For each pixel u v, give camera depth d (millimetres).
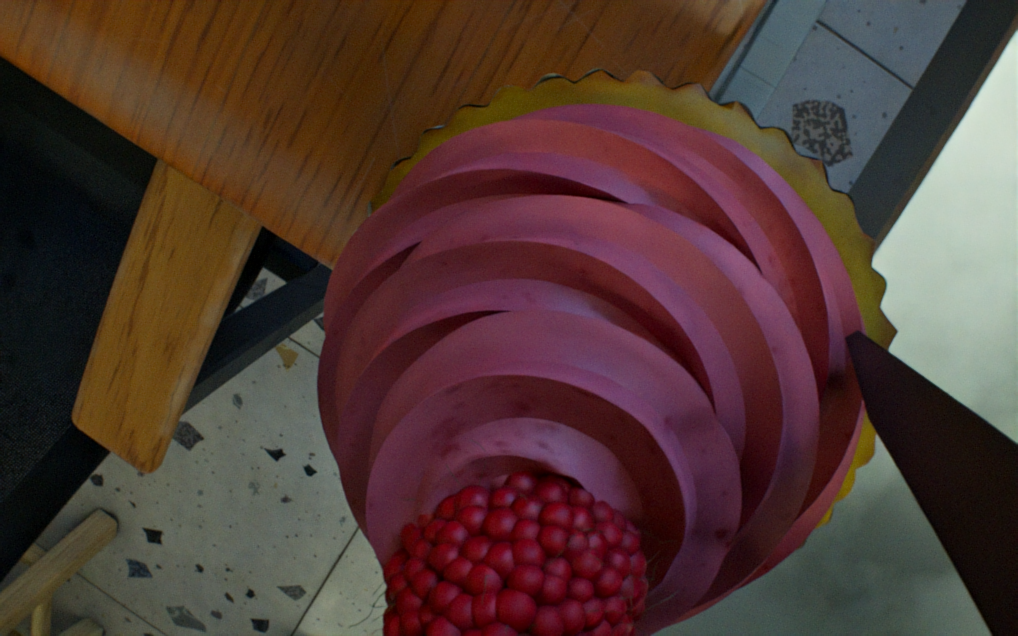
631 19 163
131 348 333
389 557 76
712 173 90
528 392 72
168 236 311
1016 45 172
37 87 570
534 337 75
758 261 87
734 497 77
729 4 158
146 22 184
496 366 75
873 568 225
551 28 167
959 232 190
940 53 220
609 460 73
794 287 90
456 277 83
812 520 100
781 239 89
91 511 1292
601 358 75
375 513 75
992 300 193
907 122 221
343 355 90
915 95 225
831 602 231
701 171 90
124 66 189
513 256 81
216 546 1252
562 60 169
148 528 1274
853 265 96
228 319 464
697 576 80
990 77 176
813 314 90
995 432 64
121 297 326
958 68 200
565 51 168
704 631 243
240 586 1271
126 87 191
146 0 182
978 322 196
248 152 190
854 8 821
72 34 189
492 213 86
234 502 1212
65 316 513
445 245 88
